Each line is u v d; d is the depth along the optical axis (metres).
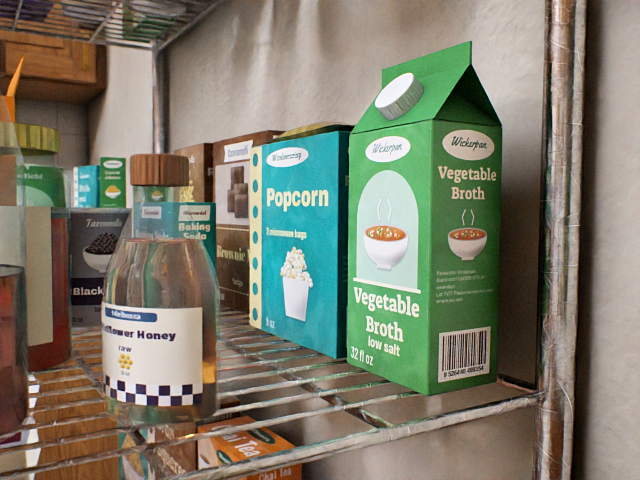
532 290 0.406
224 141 0.663
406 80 0.380
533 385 0.382
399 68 0.416
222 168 0.670
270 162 0.522
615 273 0.354
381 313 0.392
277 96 0.729
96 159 1.731
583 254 0.372
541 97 0.397
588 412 0.371
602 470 0.364
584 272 0.372
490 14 0.433
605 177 0.358
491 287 0.376
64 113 1.802
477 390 0.452
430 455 0.500
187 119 1.022
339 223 0.436
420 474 0.512
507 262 0.425
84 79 1.536
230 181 0.653
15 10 0.892
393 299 0.380
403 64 0.412
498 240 0.378
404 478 0.531
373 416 0.331
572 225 0.356
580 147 0.354
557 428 0.362
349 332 0.426
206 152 0.701
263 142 0.587
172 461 0.800
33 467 0.255
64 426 1.304
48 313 0.392
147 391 0.293
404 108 0.375
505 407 0.347
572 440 0.366
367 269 0.405
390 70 0.425
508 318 0.425
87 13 0.904
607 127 0.356
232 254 0.653
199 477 0.250
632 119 0.343
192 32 0.991
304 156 0.472
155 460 0.271
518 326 0.417
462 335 0.365
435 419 0.320
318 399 0.659
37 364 0.386
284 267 0.505
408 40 0.513
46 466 0.258
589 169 0.367
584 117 0.359
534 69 0.401
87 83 1.555
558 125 0.354
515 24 0.414
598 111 0.361
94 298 0.533
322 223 0.452
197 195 0.720
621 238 0.350
